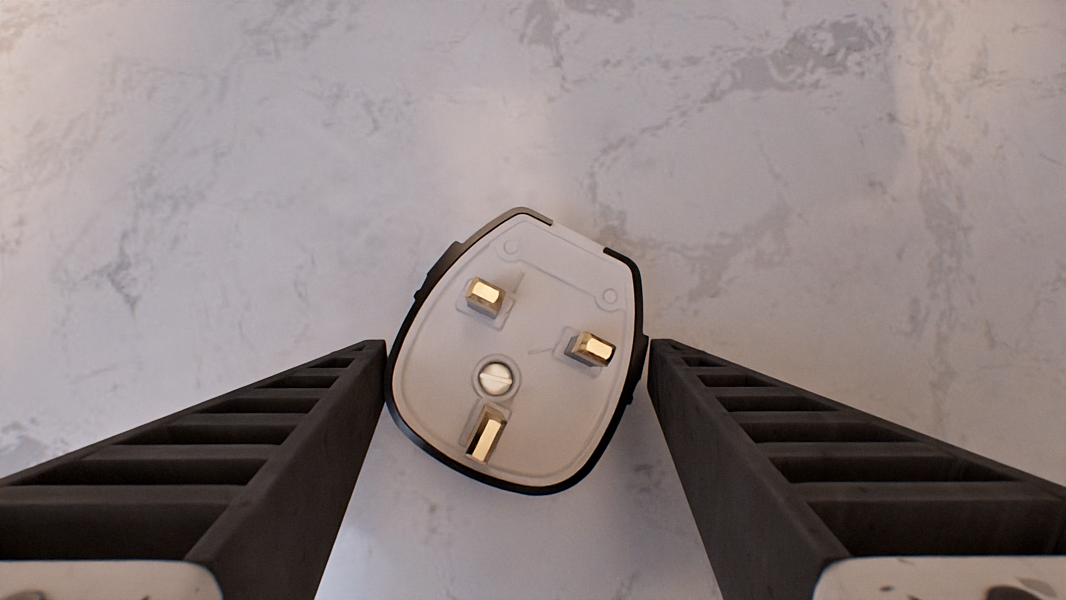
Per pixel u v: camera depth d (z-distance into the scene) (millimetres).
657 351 115
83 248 140
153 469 72
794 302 151
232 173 144
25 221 139
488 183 148
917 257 155
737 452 74
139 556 64
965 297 154
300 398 91
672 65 156
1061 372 154
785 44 159
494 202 148
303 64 148
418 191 147
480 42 152
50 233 139
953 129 159
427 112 149
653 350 119
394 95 149
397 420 117
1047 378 154
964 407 151
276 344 140
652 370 120
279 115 146
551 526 140
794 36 159
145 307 139
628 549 141
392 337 143
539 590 139
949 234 156
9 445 134
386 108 149
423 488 139
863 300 152
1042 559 53
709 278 150
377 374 114
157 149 143
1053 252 158
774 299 151
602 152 152
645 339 122
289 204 144
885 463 73
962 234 156
